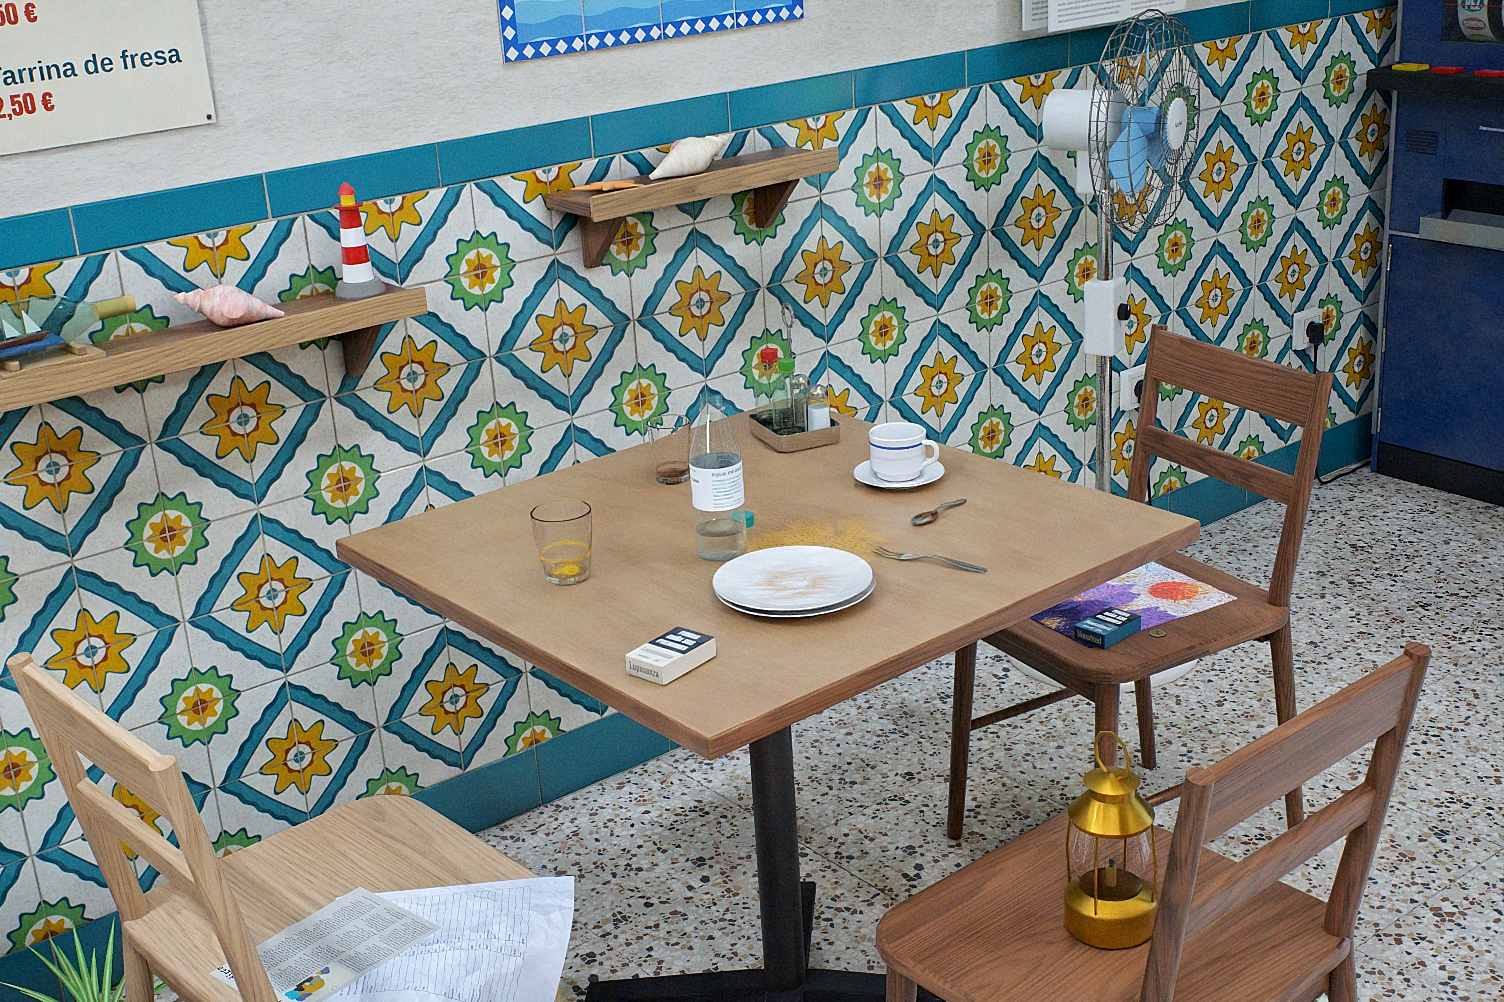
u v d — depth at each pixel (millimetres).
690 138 2987
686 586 2226
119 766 1856
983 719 2992
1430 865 2889
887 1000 2054
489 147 2844
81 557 2599
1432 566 3962
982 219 3552
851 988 2604
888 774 3259
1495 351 4160
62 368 2378
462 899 2138
